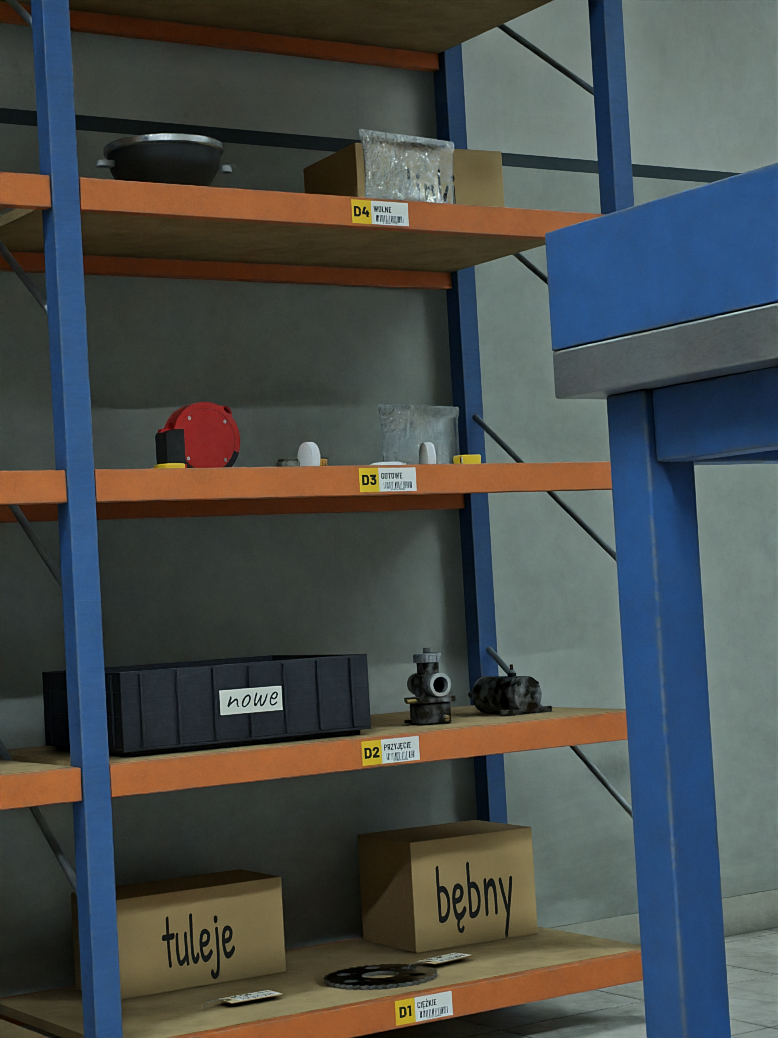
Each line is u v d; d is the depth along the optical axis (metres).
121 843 3.286
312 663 2.973
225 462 3.183
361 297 3.604
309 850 3.475
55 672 3.027
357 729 3.005
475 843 3.369
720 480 4.039
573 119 3.893
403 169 3.346
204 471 2.830
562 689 3.792
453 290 3.655
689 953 1.618
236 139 3.485
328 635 3.522
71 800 2.691
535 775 3.745
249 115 3.502
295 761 2.879
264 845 3.428
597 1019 3.280
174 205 2.831
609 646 3.859
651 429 1.631
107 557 3.304
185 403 3.399
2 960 3.164
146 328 3.369
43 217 2.757
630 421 1.645
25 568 3.225
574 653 3.813
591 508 3.857
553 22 3.881
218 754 2.814
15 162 3.261
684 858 1.622
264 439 3.478
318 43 3.534
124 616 3.314
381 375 3.616
